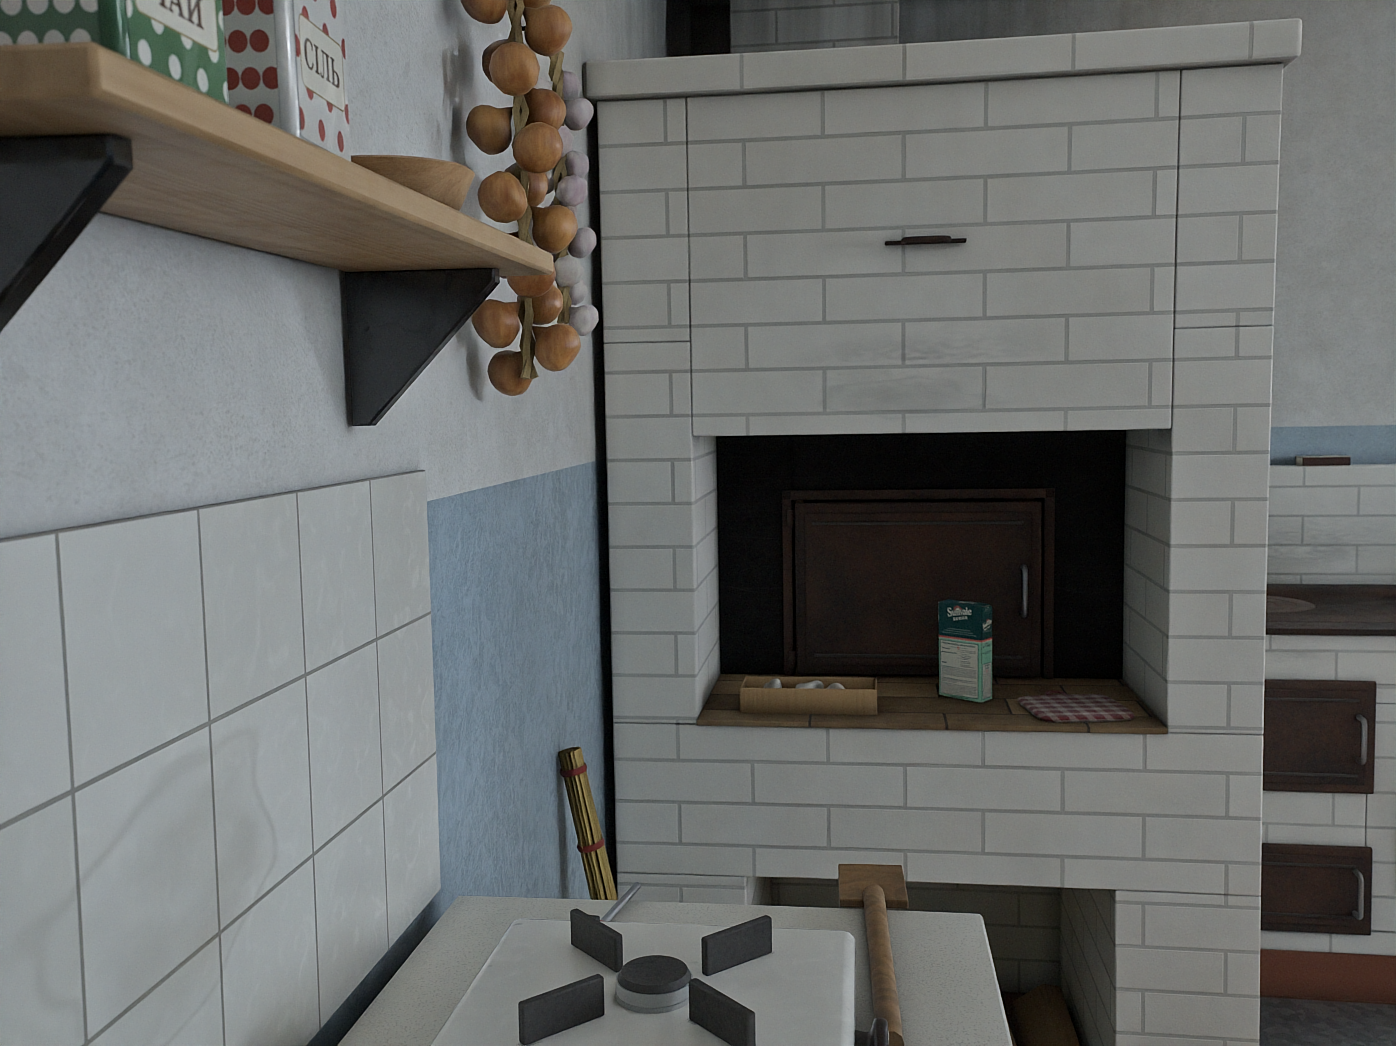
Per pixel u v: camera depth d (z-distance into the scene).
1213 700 2.066
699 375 2.122
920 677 2.468
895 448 2.437
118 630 0.771
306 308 1.049
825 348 2.090
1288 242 3.267
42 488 0.715
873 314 2.075
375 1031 1.061
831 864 2.175
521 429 1.699
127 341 0.797
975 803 2.133
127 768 0.781
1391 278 3.244
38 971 0.700
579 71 2.065
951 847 2.145
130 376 0.799
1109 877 2.116
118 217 0.789
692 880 2.210
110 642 0.763
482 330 1.420
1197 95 1.980
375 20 1.204
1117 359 2.033
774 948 1.029
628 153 2.101
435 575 1.357
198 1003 0.864
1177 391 2.026
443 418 1.385
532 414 1.756
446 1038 0.896
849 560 2.447
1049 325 2.041
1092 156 2.008
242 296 0.942
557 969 0.999
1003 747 2.117
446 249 0.962
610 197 2.112
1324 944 2.721
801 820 2.174
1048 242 2.029
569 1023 0.904
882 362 2.081
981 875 2.143
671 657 2.176
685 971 0.949
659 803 2.204
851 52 2.020
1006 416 2.064
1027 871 2.133
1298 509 3.232
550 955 1.024
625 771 2.206
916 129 2.038
